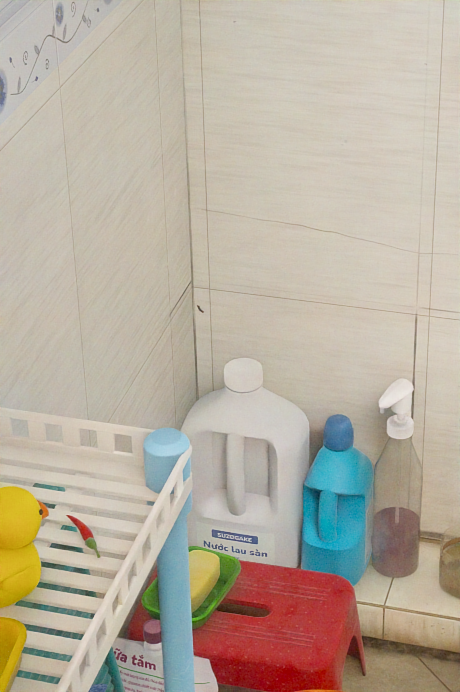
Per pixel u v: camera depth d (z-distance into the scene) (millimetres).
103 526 1249
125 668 1950
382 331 2171
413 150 2021
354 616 2106
